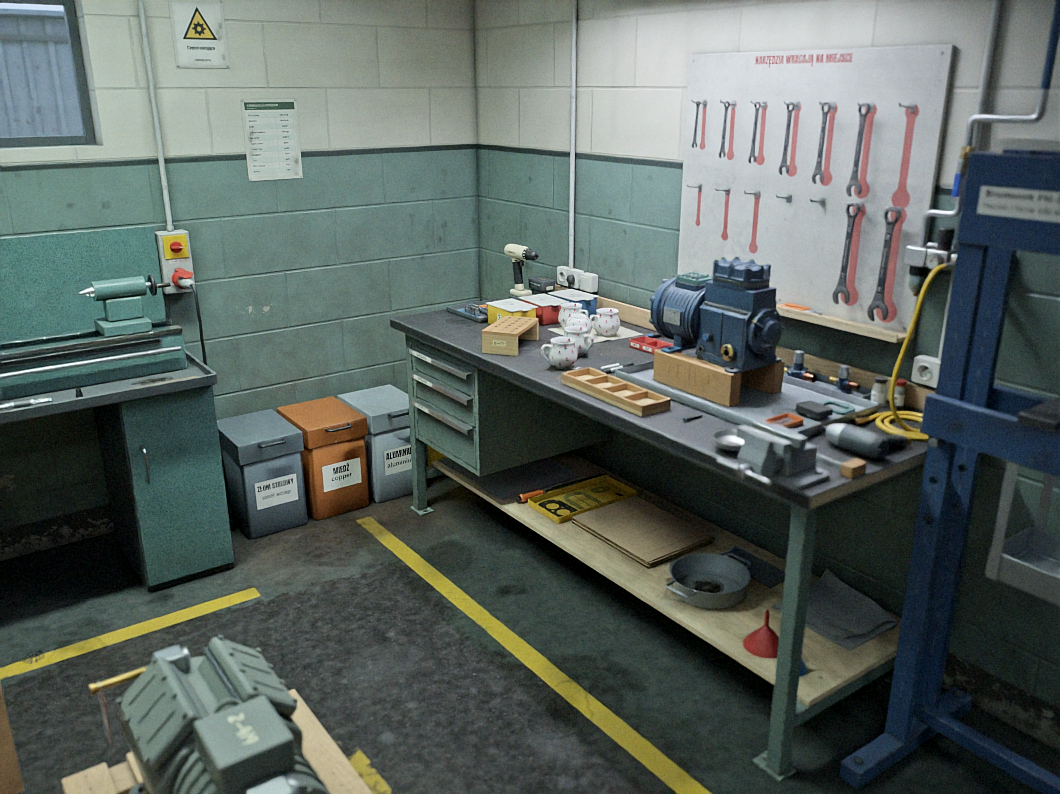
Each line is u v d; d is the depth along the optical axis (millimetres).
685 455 2431
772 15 2839
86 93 3426
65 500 3648
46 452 3559
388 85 3984
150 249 3534
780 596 2930
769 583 3002
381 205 4115
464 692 2787
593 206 3714
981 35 2338
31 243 3291
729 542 3275
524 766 2485
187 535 3352
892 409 2443
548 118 3842
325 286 4059
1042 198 1918
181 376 3275
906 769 2473
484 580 3414
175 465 3256
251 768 1805
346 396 4142
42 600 3294
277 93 3714
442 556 3588
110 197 3453
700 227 3232
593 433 3758
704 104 3103
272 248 3872
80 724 2656
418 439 3862
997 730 2621
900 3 2497
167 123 3502
